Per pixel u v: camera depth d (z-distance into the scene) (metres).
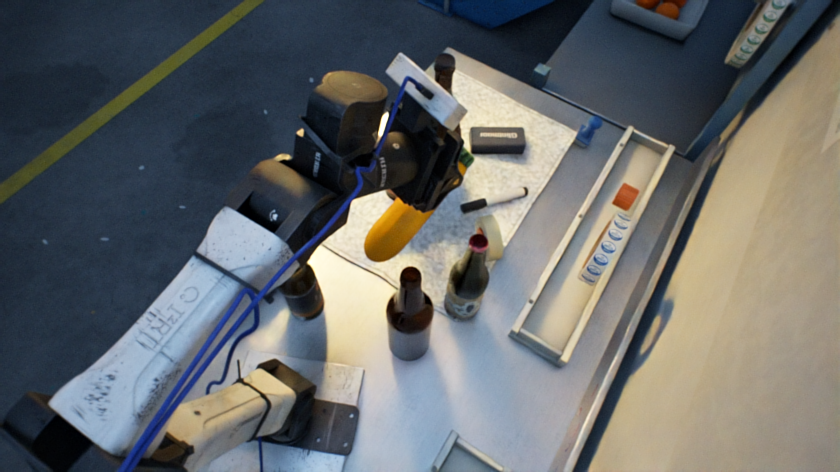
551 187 0.988
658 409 0.552
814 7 0.743
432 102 0.470
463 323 0.844
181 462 0.413
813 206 0.422
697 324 0.583
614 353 0.748
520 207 0.958
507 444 0.754
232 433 0.508
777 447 0.291
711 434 0.373
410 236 0.638
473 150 1.001
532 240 0.928
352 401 0.760
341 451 0.717
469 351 0.821
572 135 1.050
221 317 0.377
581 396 0.793
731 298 0.482
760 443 0.309
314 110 0.413
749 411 0.341
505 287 0.880
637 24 1.270
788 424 0.293
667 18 1.210
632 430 0.594
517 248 0.919
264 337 0.820
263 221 0.411
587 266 0.706
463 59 1.155
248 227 0.393
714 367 0.432
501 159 1.011
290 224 0.394
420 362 0.809
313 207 0.401
